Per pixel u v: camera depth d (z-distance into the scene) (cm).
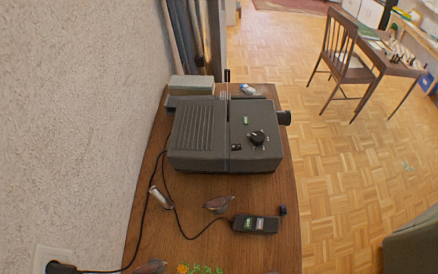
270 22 282.5
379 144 113.3
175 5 62.3
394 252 39.6
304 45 227.1
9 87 12.5
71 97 24.6
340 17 95.6
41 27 16.7
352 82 114.5
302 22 284.5
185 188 44.4
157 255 31.5
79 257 18.0
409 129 114.1
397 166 94.0
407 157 95.6
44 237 13.1
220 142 41.2
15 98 13.5
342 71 115.9
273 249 31.0
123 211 36.7
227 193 42.7
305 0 390.3
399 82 164.0
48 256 11.5
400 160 96.5
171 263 30.2
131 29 44.3
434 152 85.0
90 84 29.6
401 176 86.6
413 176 81.3
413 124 116.5
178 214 39.4
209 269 28.9
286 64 197.9
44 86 18.6
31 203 13.3
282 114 48.8
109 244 27.7
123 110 42.1
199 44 77.1
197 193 43.3
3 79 11.5
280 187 42.2
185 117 46.9
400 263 29.9
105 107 34.6
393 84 162.4
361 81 113.1
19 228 9.6
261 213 38.0
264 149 38.9
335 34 254.1
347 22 89.9
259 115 45.6
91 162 28.6
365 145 116.2
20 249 8.0
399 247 38.0
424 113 121.4
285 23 279.7
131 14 43.3
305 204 95.7
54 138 20.2
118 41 38.6
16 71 13.5
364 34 106.0
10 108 12.7
